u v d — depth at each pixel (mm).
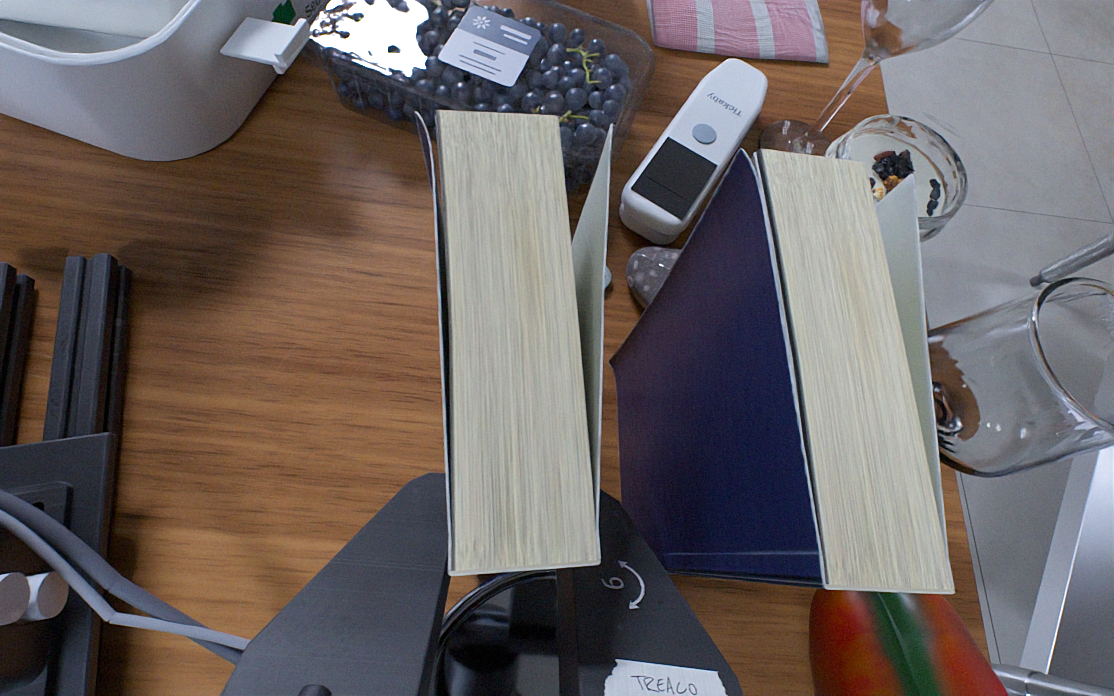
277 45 291
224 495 265
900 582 114
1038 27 1706
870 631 228
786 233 142
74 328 263
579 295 167
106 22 281
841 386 128
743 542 148
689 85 403
